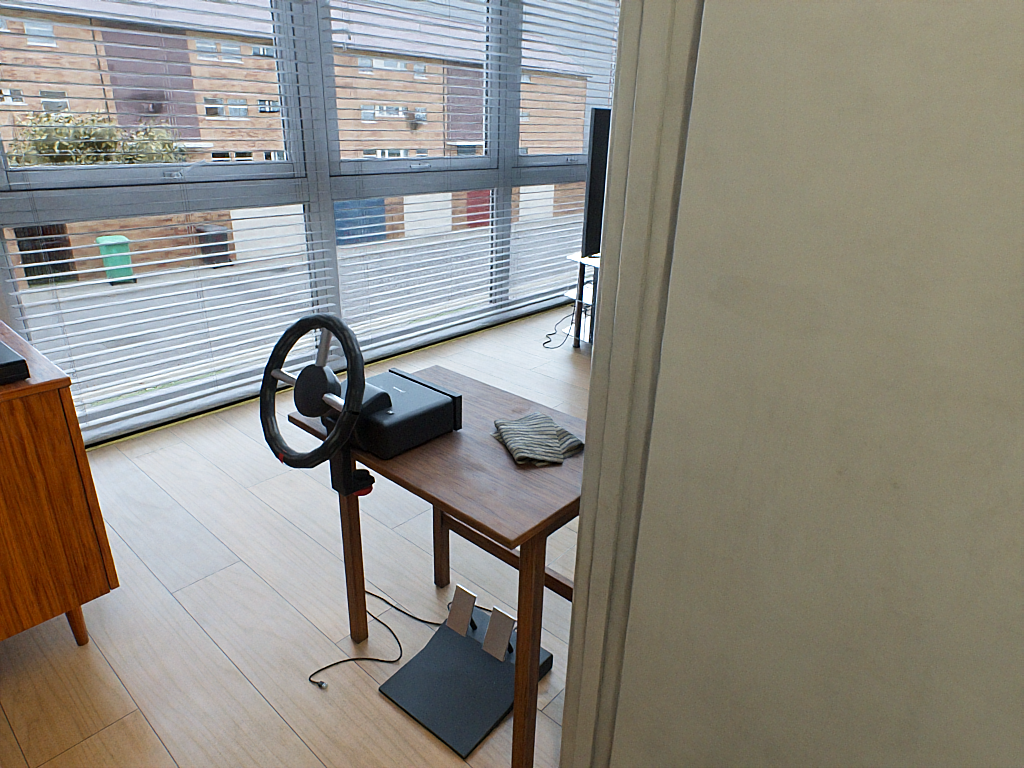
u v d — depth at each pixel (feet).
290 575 5.744
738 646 2.447
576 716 3.437
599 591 3.016
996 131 1.545
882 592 2.024
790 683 2.337
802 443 2.069
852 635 2.129
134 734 4.238
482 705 4.449
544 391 9.834
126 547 6.046
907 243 1.729
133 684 4.607
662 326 2.455
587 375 10.509
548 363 10.981
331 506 6.777
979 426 1.730
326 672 4.755
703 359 2.225
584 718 3.339
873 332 1.843
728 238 2.053
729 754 2.618
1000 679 1.862
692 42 2.099
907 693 2.057
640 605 2.728
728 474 2.279
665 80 2.175
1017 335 1.623
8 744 4.147
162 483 7.102
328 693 4.582
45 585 4.207
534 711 3.807
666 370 2.336
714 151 2.009
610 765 3.143
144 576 5.677
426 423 3.750
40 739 4.186
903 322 1.785
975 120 1.566
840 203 1.811
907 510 1.909
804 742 2.364
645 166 2.288
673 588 2.584
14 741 4.168
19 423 3.849
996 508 1.754
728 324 2.130
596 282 12.458
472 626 4.906
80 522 4.264
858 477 1.979
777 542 2.222
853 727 2.215
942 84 1.590
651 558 2.619
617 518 2.835
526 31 11.481
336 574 5.774
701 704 2.647
